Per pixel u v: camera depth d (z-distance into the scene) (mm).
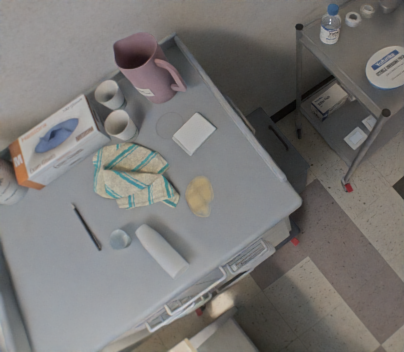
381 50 975
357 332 1419
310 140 1827
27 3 523
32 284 587
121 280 595
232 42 1069
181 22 848
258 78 1374
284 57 1376
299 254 1581
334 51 1016
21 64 602
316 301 1486
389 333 1410
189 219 648
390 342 1392
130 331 721
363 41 1032
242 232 637
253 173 687
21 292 580
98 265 606
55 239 626
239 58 1169
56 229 636
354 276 1531
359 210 1665
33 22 557
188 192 670
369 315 1450
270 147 954
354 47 1022
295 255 1579
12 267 600
